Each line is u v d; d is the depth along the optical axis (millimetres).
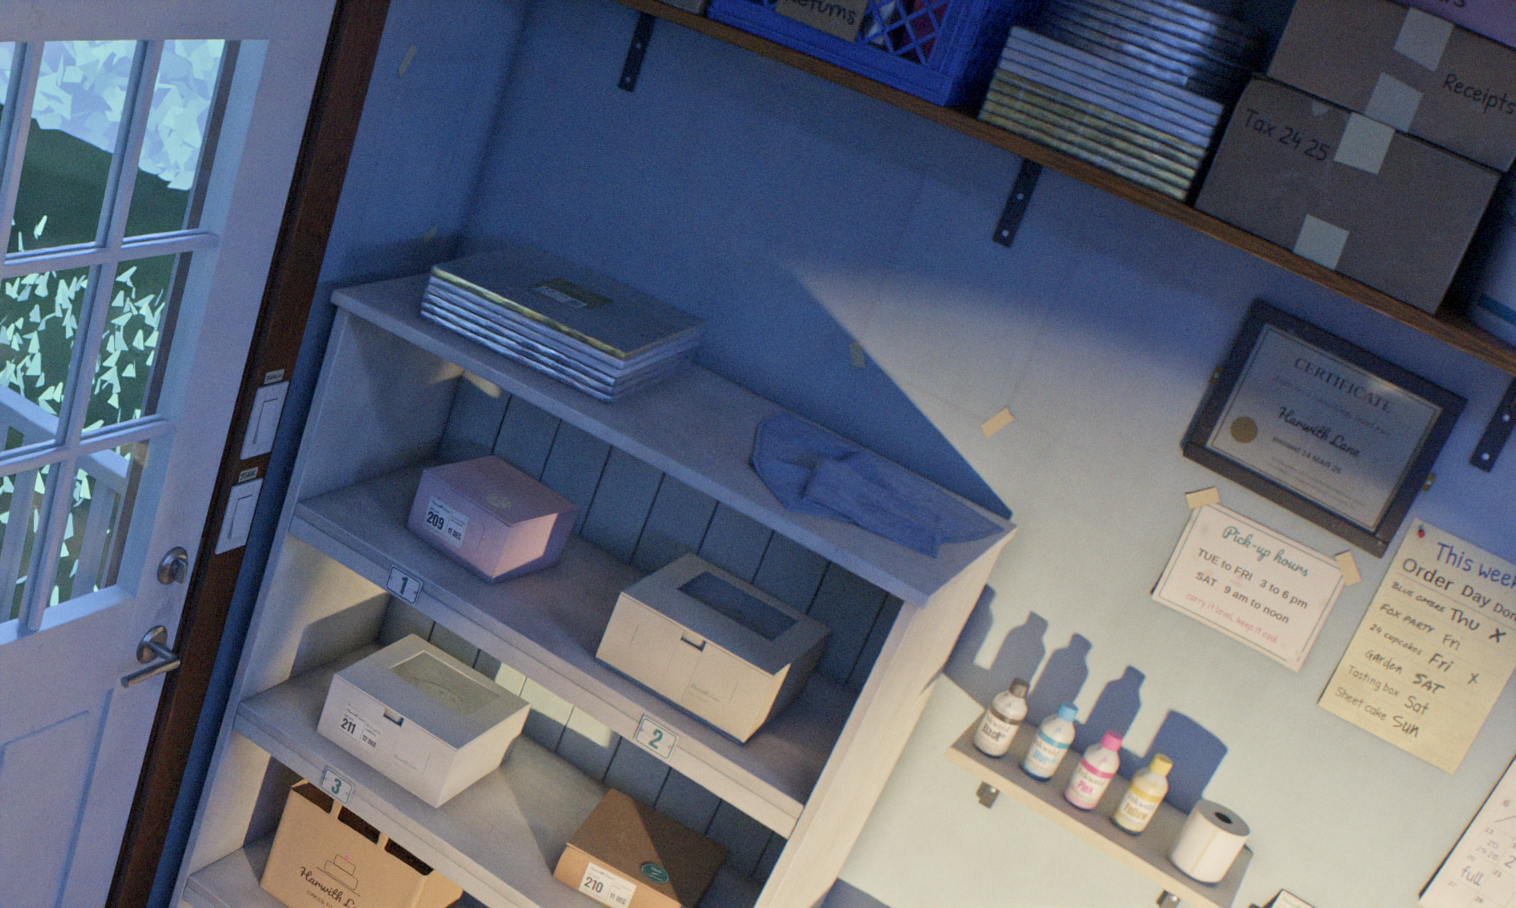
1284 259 1597
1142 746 2091
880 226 2189
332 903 2790
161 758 2765
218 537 2554
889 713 2080
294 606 2678
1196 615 2001
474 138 2557
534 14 2478
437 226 2605
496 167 2595
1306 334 1815
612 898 2397
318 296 2460
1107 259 1983
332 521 2487
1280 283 1836
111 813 2778
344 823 2992
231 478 2500
